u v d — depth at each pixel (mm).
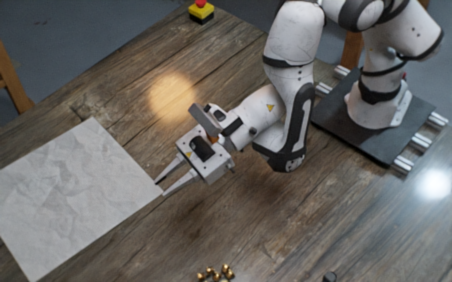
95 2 3307
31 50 3013
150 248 1325
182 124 1599
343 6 994
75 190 1447
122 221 1379
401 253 1301
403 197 1409
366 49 1375
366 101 1469
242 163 1496
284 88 1108
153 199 1422
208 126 1069
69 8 3272
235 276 1271
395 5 1134
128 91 1699
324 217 1374
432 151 1510
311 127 1580
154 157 1517
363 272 1270
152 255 1312
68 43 3047
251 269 1282
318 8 1033
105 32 3107
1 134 1589
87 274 1283
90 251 1323
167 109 1642
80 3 3304
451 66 2848
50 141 1566
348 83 1649
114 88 1709
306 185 1441
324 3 1030
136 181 1462
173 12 1972
